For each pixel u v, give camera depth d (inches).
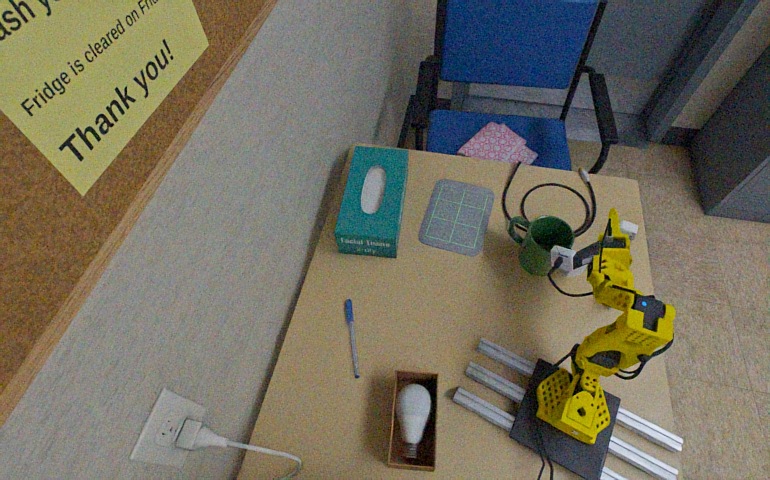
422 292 31.66
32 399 12.12
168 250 17.01
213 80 17.18
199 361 20.61
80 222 11.90
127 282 15.03
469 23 49.34
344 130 39.81
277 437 26.35
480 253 33.45
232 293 22.91
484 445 26.04
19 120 9.87
